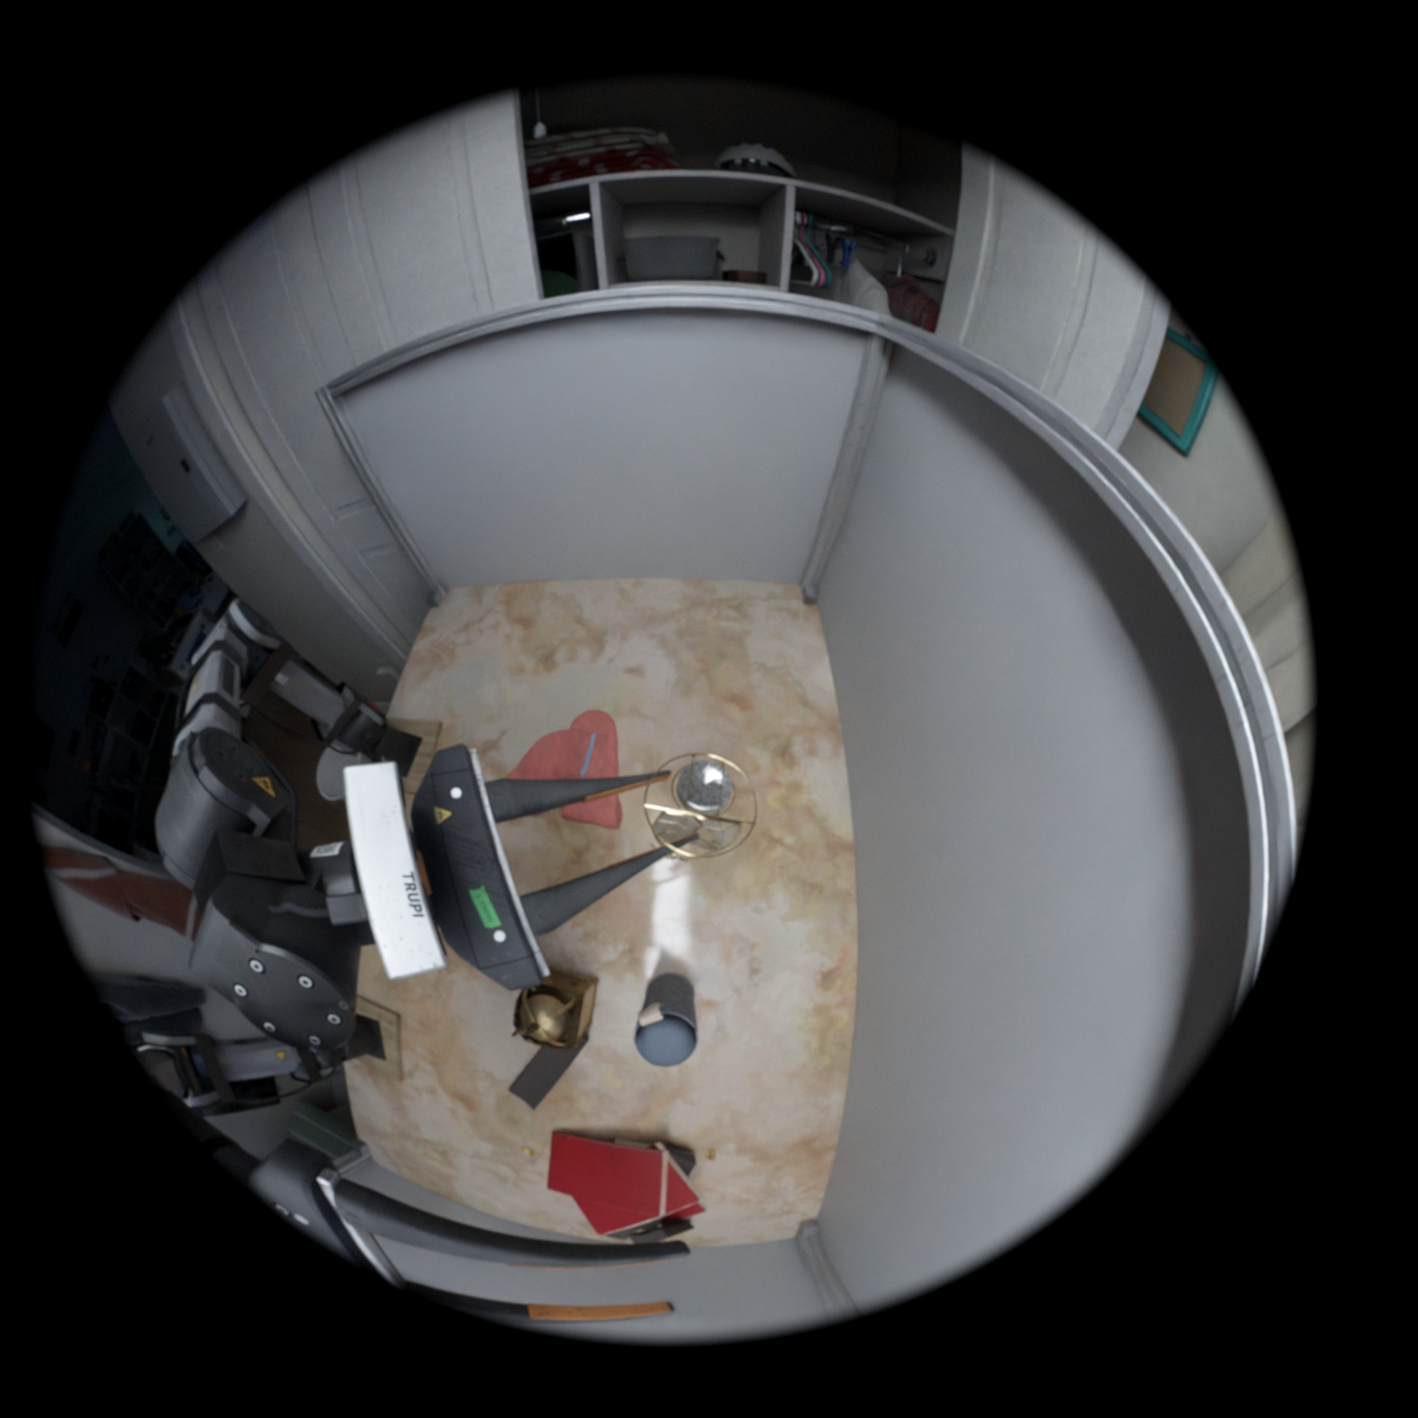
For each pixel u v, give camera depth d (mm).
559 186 216
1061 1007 107
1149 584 90
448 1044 378
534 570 759
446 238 187
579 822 553
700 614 728
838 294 444
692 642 697
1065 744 171
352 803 119
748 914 484
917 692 380
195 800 77
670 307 307
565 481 566
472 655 702
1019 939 176
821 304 263
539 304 276
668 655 685
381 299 249
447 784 191
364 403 364
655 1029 269
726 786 257
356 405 361
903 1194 108
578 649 698
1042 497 166
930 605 347
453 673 685
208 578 1309
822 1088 344
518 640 714
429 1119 294
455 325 278
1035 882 178
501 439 482
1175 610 74
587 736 611
